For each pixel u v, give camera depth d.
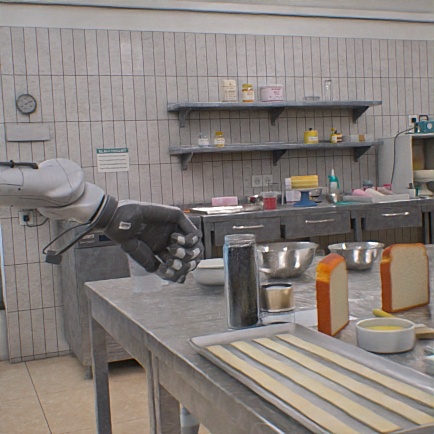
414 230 5.396
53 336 4.322
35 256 4.261
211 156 4.700
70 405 3.371
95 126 4.380
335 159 5.090
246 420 0.834
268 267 1.780
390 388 0.852
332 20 5.041
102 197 1.123
